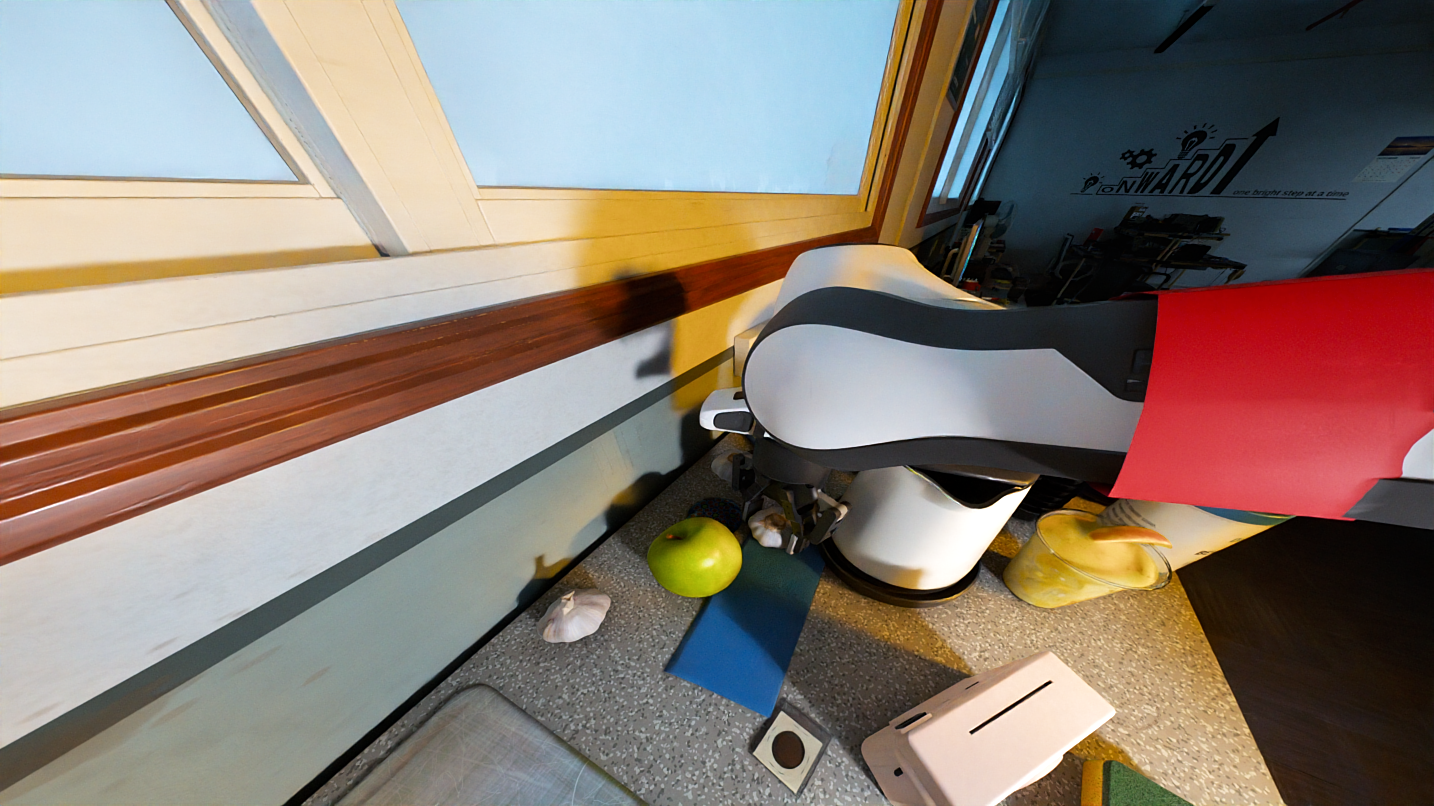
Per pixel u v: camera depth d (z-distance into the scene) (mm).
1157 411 77
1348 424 66
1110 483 96
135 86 148
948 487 428
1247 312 70
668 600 381
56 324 126
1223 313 71
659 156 338
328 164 186
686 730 290
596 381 347
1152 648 350
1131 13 3020
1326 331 65
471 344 224
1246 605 1216
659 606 376
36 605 143
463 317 220
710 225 424
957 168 2084
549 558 391
